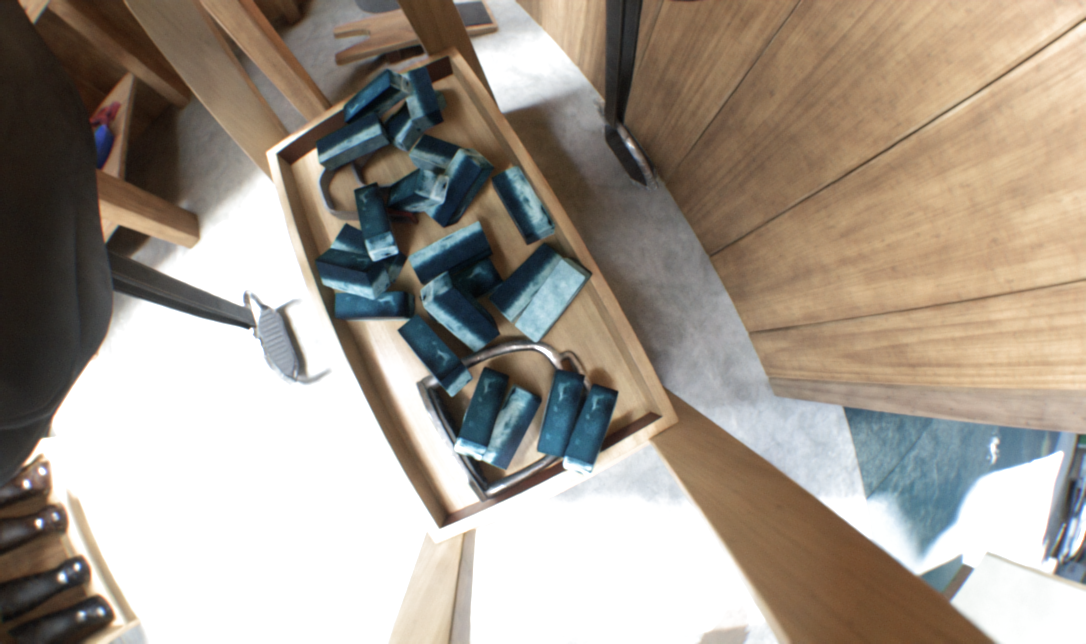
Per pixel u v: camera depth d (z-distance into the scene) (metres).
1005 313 0.122
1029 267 0.090
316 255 0.366
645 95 0.460
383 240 0.310
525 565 0.525
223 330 0.548
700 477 0.213
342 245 0.349
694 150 0.439
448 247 0.348
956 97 0.098
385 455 0.325
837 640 0.059
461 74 0.355
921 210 0.178
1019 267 0.100
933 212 0.167
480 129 0.384
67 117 0.083
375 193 0.326
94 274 0.133
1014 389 0.122
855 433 0.537
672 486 0.533
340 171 0.382
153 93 0.510
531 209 0.351
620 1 0.200
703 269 0.555
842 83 0.187
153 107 0.546
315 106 0.476
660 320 0.550
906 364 0.251
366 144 0.342
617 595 0.521
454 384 0.319
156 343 0.545
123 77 0.389
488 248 0.349
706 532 0.528
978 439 0.531
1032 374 0.100
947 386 0.203
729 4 0.232
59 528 0.388
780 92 0.255
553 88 0.576
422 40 0.325
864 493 0.529
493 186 0.371
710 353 0.547
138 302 0.551
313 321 0.549
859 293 0.288
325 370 0.544
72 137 0.093
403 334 0.334
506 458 0.337
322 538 0.525
